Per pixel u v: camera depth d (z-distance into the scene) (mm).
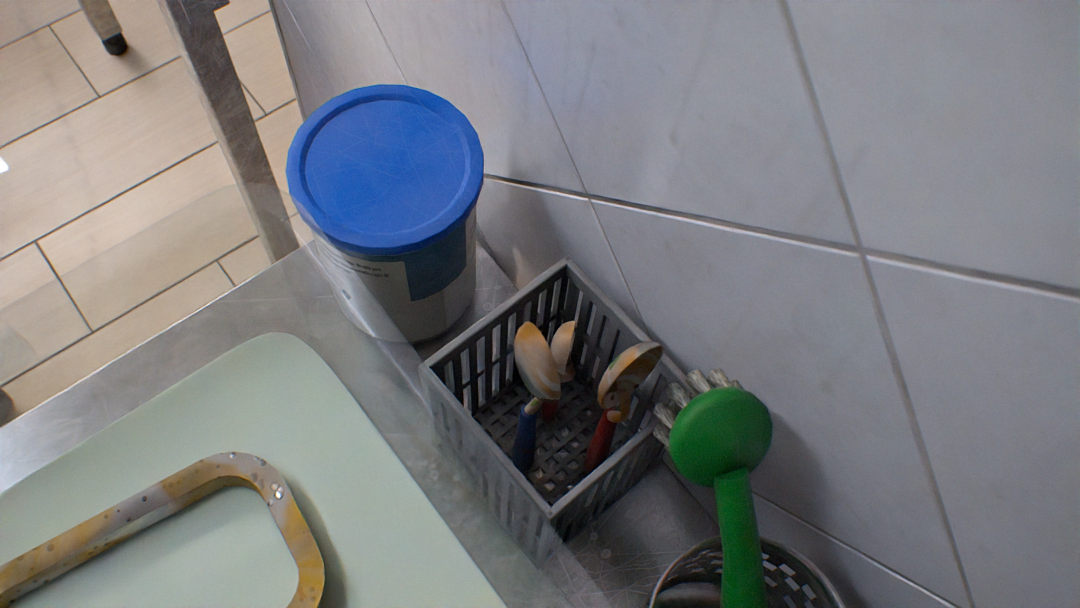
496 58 531
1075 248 275
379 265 547
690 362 544
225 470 509
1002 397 338
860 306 378
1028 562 381
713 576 588
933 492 411
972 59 268
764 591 484
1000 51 259
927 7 271
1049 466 338
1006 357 325
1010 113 268
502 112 566
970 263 314
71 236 1518
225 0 833
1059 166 264
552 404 597
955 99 281
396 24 630
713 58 367
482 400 628
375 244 519
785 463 515
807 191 365
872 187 333
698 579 591
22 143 1592
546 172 562
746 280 440
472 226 581
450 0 538
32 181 1560
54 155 1584
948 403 366
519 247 677
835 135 334
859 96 313
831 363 420
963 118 283
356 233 522
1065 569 364
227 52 963
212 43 941
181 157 1592
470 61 563
